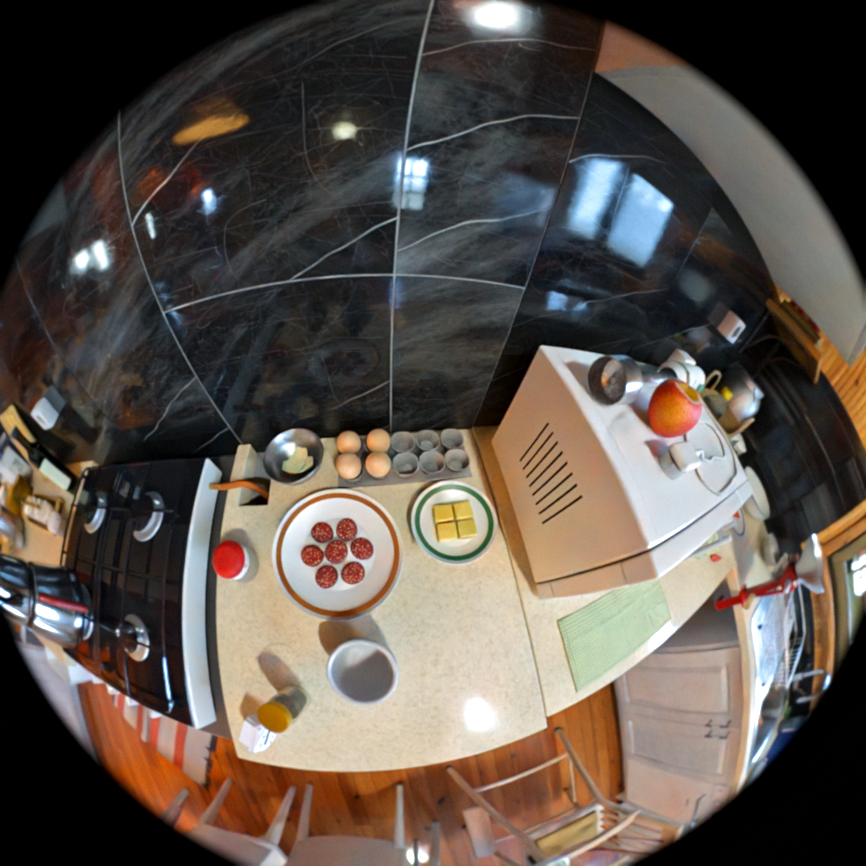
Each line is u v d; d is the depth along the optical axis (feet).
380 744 0.704
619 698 2.411
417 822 1.184
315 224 0.635
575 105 0.278
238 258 0.635
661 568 0.553
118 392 0.813
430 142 0.458
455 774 1.799
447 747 0.725
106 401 0.803
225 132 0.223
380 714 0.808
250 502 1.460
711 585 1.269
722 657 1.106
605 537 0.777
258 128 0.268
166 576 0.822
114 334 0.570
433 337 1.164
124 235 0.291
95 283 0.330
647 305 1.074
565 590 0.981
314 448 1.524
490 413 1.751
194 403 1.117
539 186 0.600
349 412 1.496
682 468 0.676
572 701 0.875
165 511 0.926
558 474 1.055
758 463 1.926
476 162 0.529
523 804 1.407
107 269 0.334
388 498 1.472
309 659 0.913
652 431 0.890
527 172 0.555
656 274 0.892
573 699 0.882
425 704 0.866
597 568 0.835
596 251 0.826
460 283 0.947
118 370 0.719
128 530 0.859
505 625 1.139
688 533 0.630
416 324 1.088
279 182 0.465
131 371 0.772
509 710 0.862
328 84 0.209
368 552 1.245
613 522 0.743
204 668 0.721
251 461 1.527
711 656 1.260
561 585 1.013
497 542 1.403
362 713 0.797
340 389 1.331
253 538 1.199
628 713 2.086
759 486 1.805
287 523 1.231
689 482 0.761
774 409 1.592
